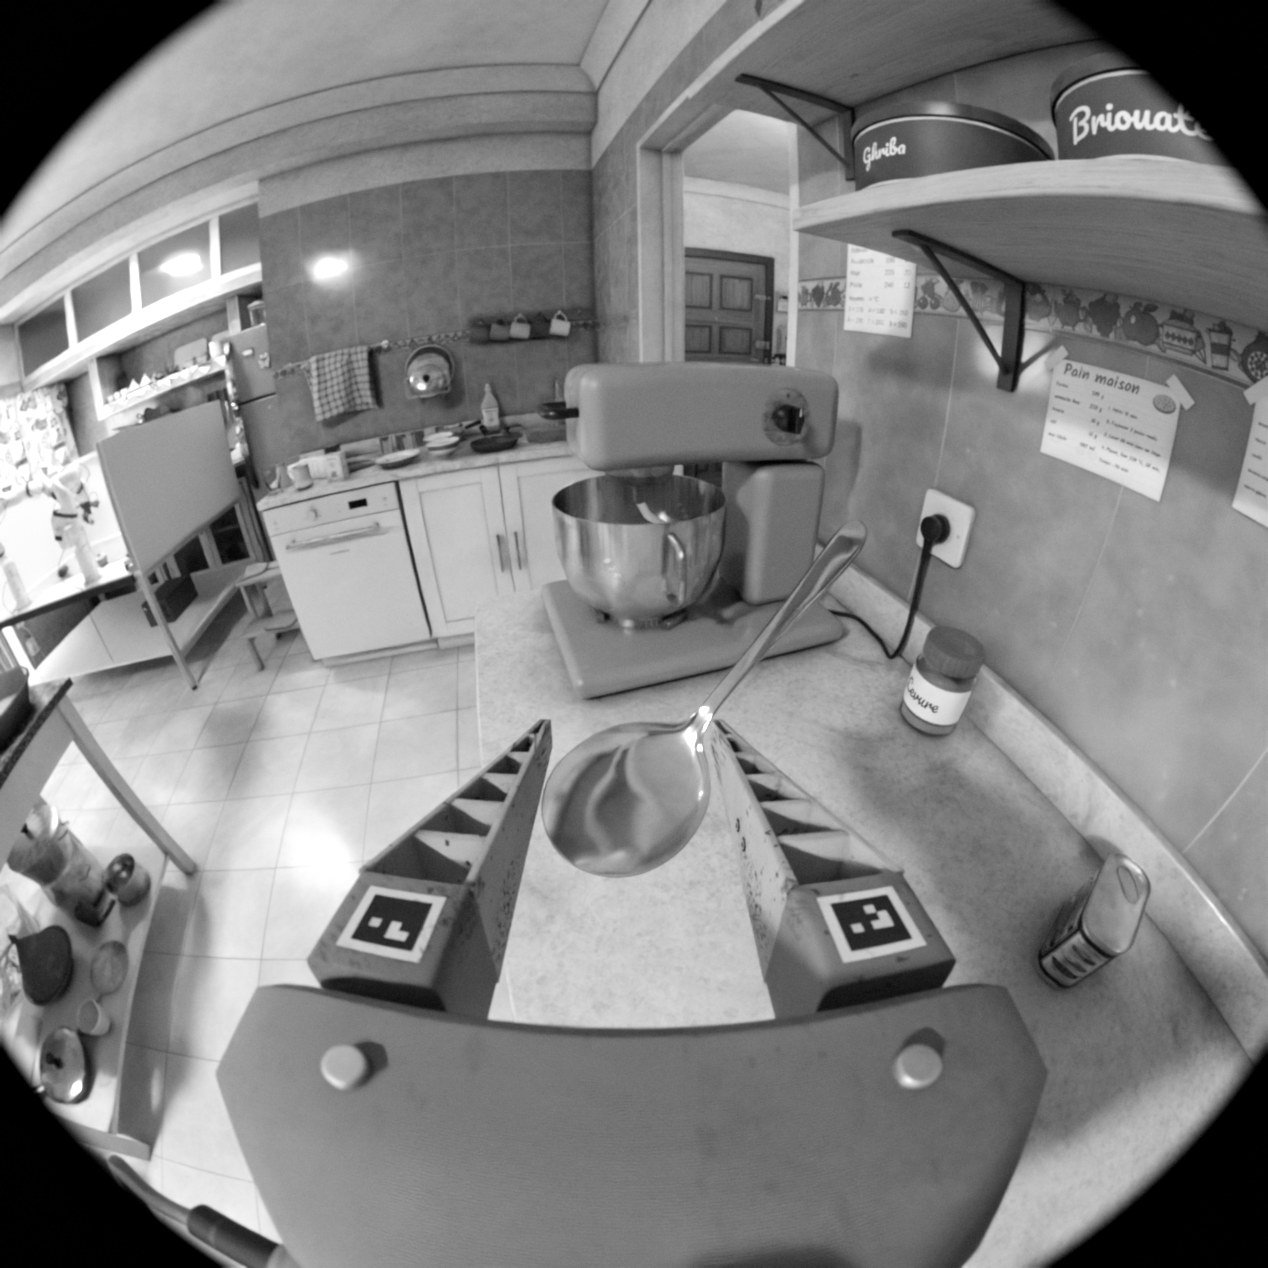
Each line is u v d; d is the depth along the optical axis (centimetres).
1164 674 28.2
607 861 13.3
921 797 44.5
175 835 120.3
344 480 165.5
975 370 43.7
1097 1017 20.4
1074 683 39.2
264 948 95.7
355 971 5.3
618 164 133.4
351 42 67.7
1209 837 21.7
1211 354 16.8
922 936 5.9
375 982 5.3
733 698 59.2
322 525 169.8
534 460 184.3
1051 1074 18.2
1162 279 15.4
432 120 122.9
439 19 69.9
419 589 200.4
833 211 30.0
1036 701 44.5
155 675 200.5
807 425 55.4
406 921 6.4
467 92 118.1
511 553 202.1
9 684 59.8
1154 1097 11.6
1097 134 9.1
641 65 90.6
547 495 194.3
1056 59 12.7
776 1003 7.2
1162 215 8.7
